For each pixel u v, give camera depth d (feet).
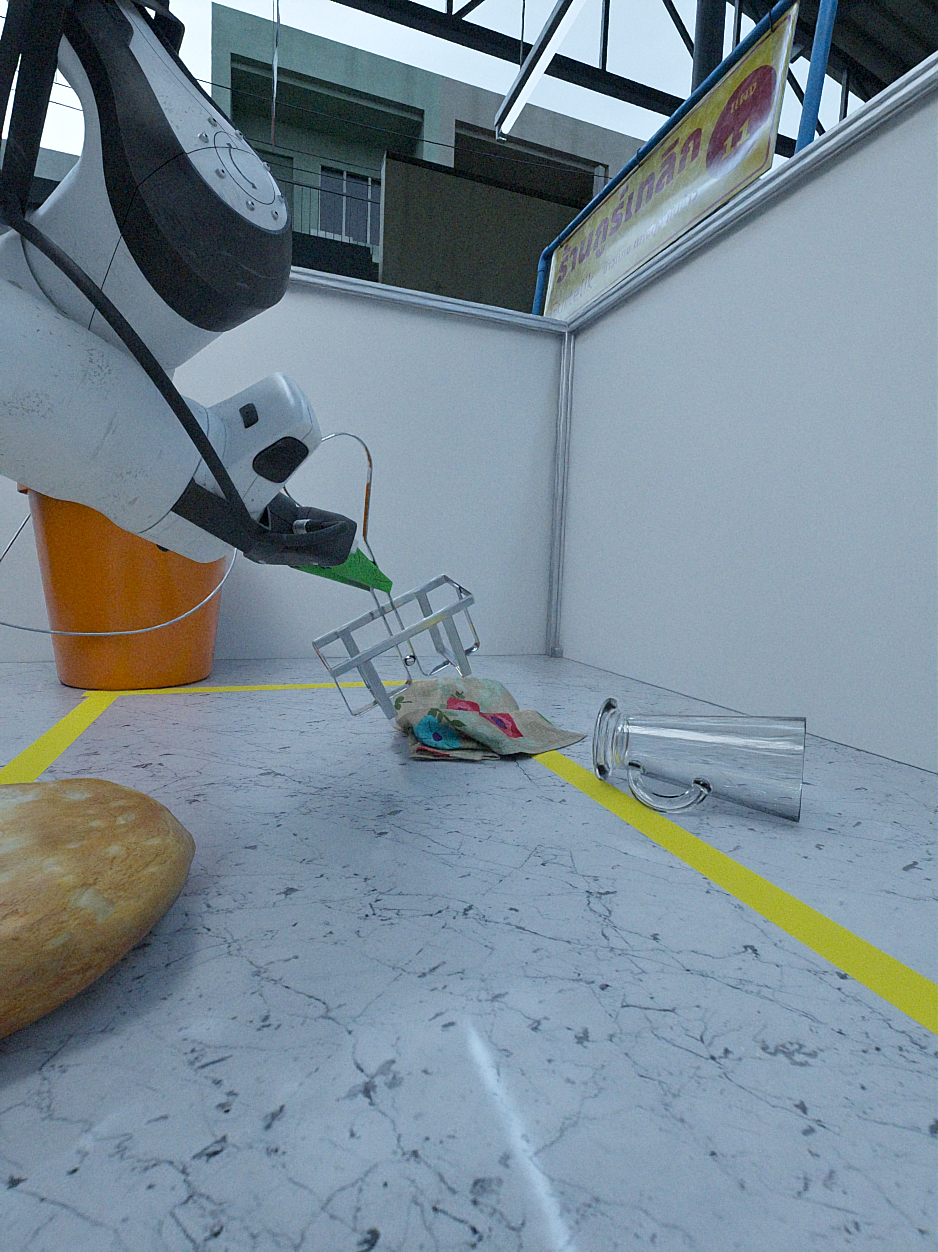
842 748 2.046
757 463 2.450
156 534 1.151
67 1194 0.528
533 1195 0.543
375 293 3.363
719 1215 0.532
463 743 1.796
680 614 2.880
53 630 2.476
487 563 3.830
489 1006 0.777
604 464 3.497
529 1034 0.733
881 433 1.971
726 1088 0.666
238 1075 0.658
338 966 0.842
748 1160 0.584
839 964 0.889
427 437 3.614
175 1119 0.603
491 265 12.019
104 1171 0.549
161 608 2.473
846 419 2.086
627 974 0.850
